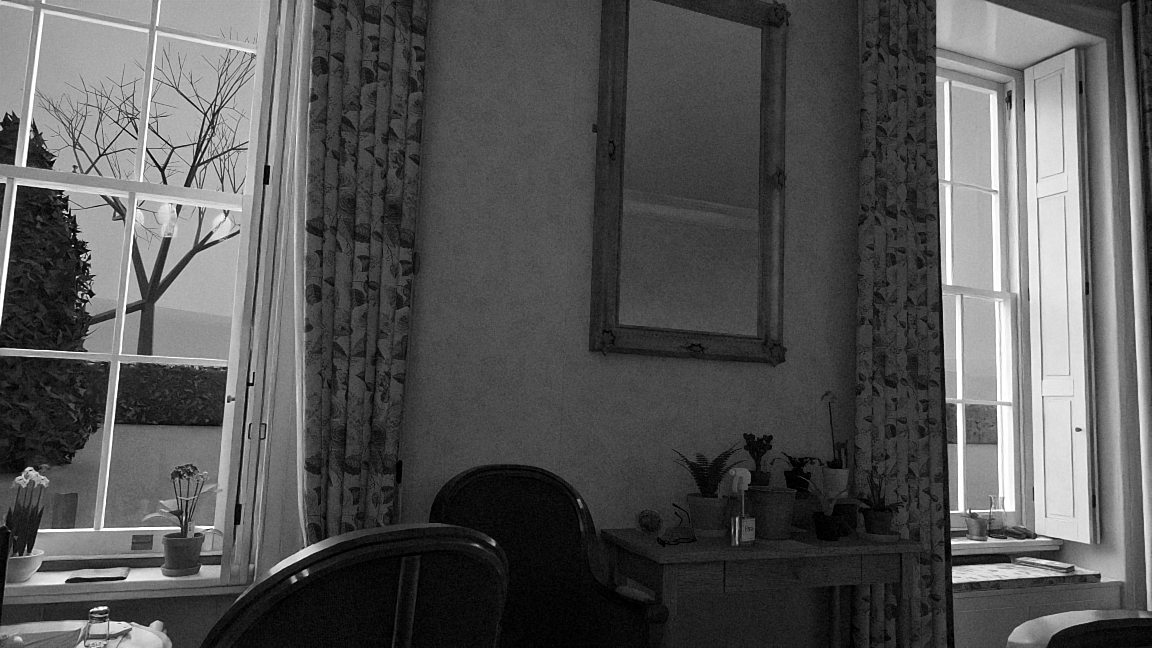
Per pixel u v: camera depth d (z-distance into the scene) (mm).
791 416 2851
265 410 2538
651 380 2642
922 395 2864
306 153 2131
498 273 2466
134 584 2211
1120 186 3661
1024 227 3989
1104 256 3642
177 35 2616
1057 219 3785
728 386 2758
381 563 1086
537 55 2582
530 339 2488
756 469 2649
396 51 2231
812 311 2928
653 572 2219
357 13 2187
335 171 2138
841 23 3105
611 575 2455
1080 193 3693
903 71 2966
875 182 2893
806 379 2891
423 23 2273
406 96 2231
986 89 4088
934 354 2887
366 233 2148
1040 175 3895
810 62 3027
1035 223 3892
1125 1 3825
